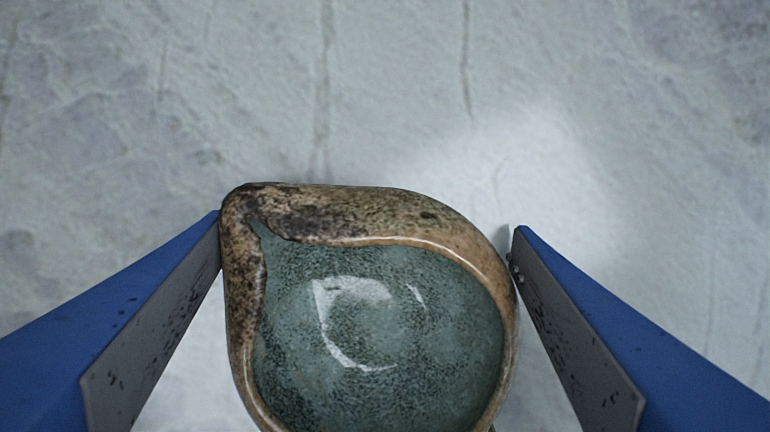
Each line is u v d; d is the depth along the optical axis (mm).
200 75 198
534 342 198
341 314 193
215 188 198
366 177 198
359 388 190
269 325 182
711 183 199
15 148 197
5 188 197
